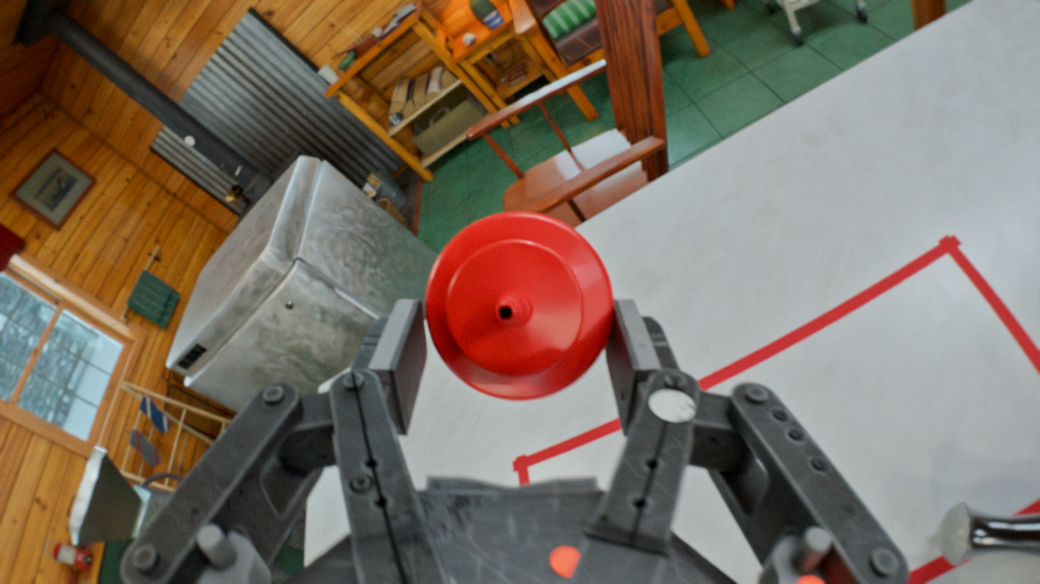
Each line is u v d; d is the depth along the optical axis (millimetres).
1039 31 430
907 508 354
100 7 2037
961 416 357
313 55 2678
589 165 1432
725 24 2128
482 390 142
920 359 415
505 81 2781
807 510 72
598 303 138
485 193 2569
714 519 481
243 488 80
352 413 97
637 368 112
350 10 2494
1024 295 353
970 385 363
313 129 3048
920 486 355
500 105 2688
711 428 99
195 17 2293
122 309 2541
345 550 68
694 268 676
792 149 664
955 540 276
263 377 1409
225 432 89
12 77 1789
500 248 129
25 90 2067
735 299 610
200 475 78
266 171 3236
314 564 66
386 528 67
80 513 1335
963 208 444
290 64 2655
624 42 1062
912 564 322
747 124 1709
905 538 340
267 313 1248
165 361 2704
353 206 1656
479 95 2652
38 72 2092
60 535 1621
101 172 2679
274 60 2616
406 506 71
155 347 2674
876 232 517
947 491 334
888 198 524
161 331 2762
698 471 524
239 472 80
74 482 1825
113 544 1599
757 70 1822
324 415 103
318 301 1285
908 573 55
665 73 2199
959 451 343
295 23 2488
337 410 97
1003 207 405
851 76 651
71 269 2274
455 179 2867
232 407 1536
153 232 2973
